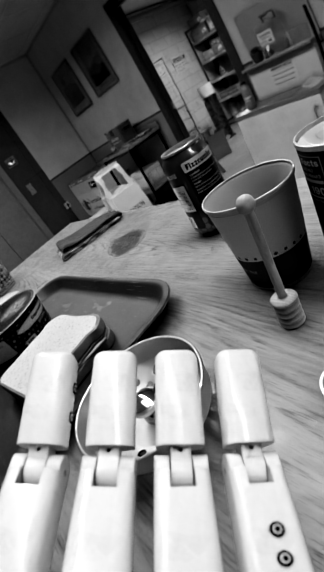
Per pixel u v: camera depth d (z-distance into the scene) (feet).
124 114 11.877
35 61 12.862
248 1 6.417
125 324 1.213
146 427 0.726
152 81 9.929
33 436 0.281
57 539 0.660
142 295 1.298
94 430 0.285
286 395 0.656
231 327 0.906
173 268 1.390
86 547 0.209
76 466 0.806
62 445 0.285
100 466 0.271
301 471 0.526
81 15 9.590
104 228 2.531
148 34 16.327
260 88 7.389
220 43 16.944
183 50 17.823
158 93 10.118
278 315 0.781
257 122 7.170
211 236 1.435
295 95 6.169
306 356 0.702
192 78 18.452
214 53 17.599
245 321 0.895
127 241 2.026
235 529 0.238
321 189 0.662
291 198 0.770
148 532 0.579
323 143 0.605
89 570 0.196
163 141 11.336
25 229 14.360
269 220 0.774
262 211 0.759
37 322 1.506
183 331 1.009
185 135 10.914
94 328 1.088
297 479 0.519
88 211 15.181
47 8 9.902
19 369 1.147
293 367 0.699
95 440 0.280
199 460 0.277
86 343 1.074
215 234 1.429
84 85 12.090
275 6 6.113
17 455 0.280
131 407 0.302
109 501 0.240
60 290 1.944
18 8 8.654
